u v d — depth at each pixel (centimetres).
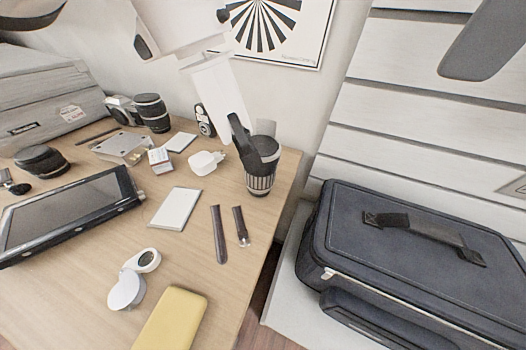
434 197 41.7
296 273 43.5
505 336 22.2
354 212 34.7
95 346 19.9
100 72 63.2
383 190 46.2
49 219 27.8
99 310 22.2
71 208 29.4
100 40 52.8
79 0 46.3
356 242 30.0
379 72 29.8
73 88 48.0
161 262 26.7
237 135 20.0
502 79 24.9
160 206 33.5
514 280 26.9
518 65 23.5
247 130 23.5
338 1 27.7
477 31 18.6
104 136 50.0
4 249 24.1
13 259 23.8
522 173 31.5
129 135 44.9
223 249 28.4
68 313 21.9
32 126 43.0
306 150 50.3
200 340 20.8
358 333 38.8
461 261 28.5
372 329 28.9
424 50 26.0
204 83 17.7
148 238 29.3
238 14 33.7
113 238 29.0
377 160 41.0
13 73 38.2
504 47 18.6
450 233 27.9
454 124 30.6
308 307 41.7
